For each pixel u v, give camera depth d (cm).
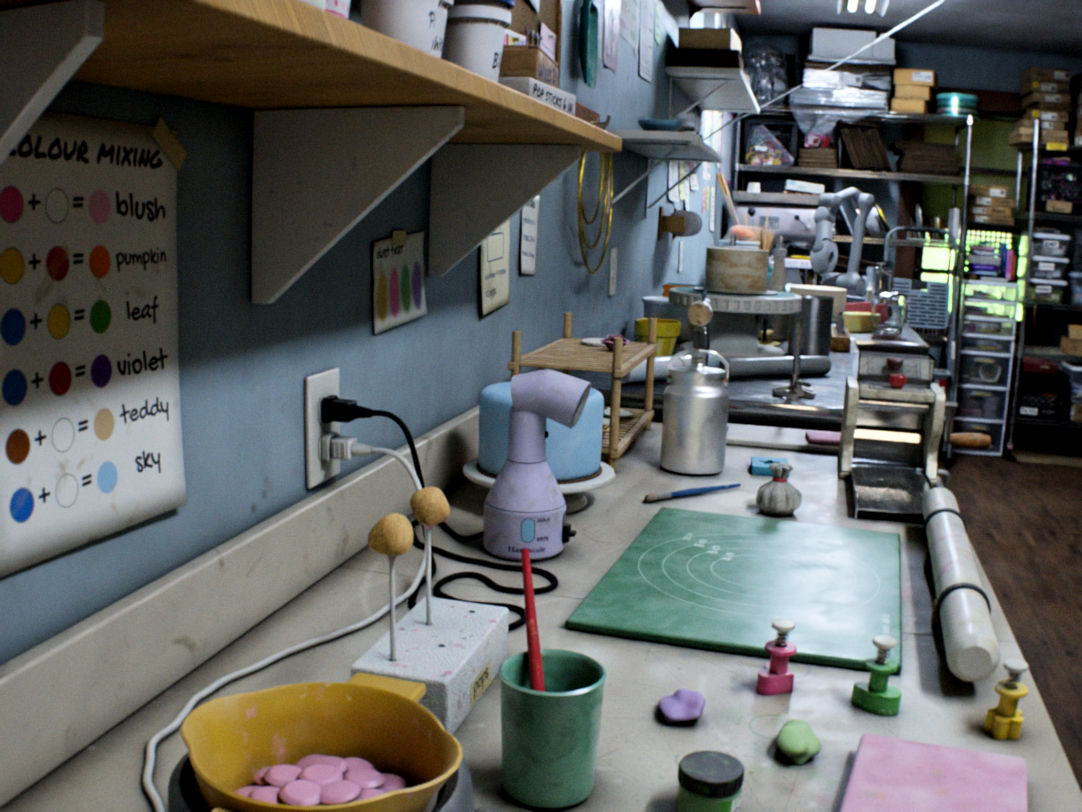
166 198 73.0
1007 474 518.0
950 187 582.6
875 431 154.1
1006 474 517.9
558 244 192.5
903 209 586.3
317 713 55.8
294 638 86.2
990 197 542.7
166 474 75.5
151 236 71.6
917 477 144.1
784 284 286.4
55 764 61.5
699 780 59.6
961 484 494.8
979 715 74.6
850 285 402.0
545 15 166.4
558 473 123.3
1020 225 576.0
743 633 88.6
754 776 66.3
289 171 83.7
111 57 52.1
